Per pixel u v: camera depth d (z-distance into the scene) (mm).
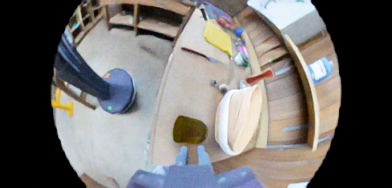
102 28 663
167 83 272
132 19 810
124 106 633
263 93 500
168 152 209
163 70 1202
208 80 358
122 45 930
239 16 935
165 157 199
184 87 297
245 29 801
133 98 766
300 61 160
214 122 317
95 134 444
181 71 308
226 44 526
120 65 880
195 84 322
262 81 527
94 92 327
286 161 163
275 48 438
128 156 629
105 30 719
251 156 415
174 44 1306
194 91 312
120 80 661
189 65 333
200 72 349
